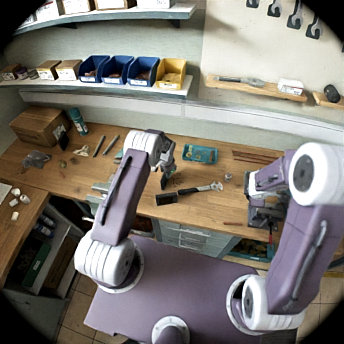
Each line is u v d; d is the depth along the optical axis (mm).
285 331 1221
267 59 763
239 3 623
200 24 741
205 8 687
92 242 381
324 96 782
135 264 494
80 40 895
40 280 1071
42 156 1112
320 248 228
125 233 404
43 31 872
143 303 437
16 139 1283
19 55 1013
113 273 351
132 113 1228
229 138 1210
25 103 1311
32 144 1244
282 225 878
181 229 1065
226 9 651
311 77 766
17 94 1222
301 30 632
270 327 300
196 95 1023
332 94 717
